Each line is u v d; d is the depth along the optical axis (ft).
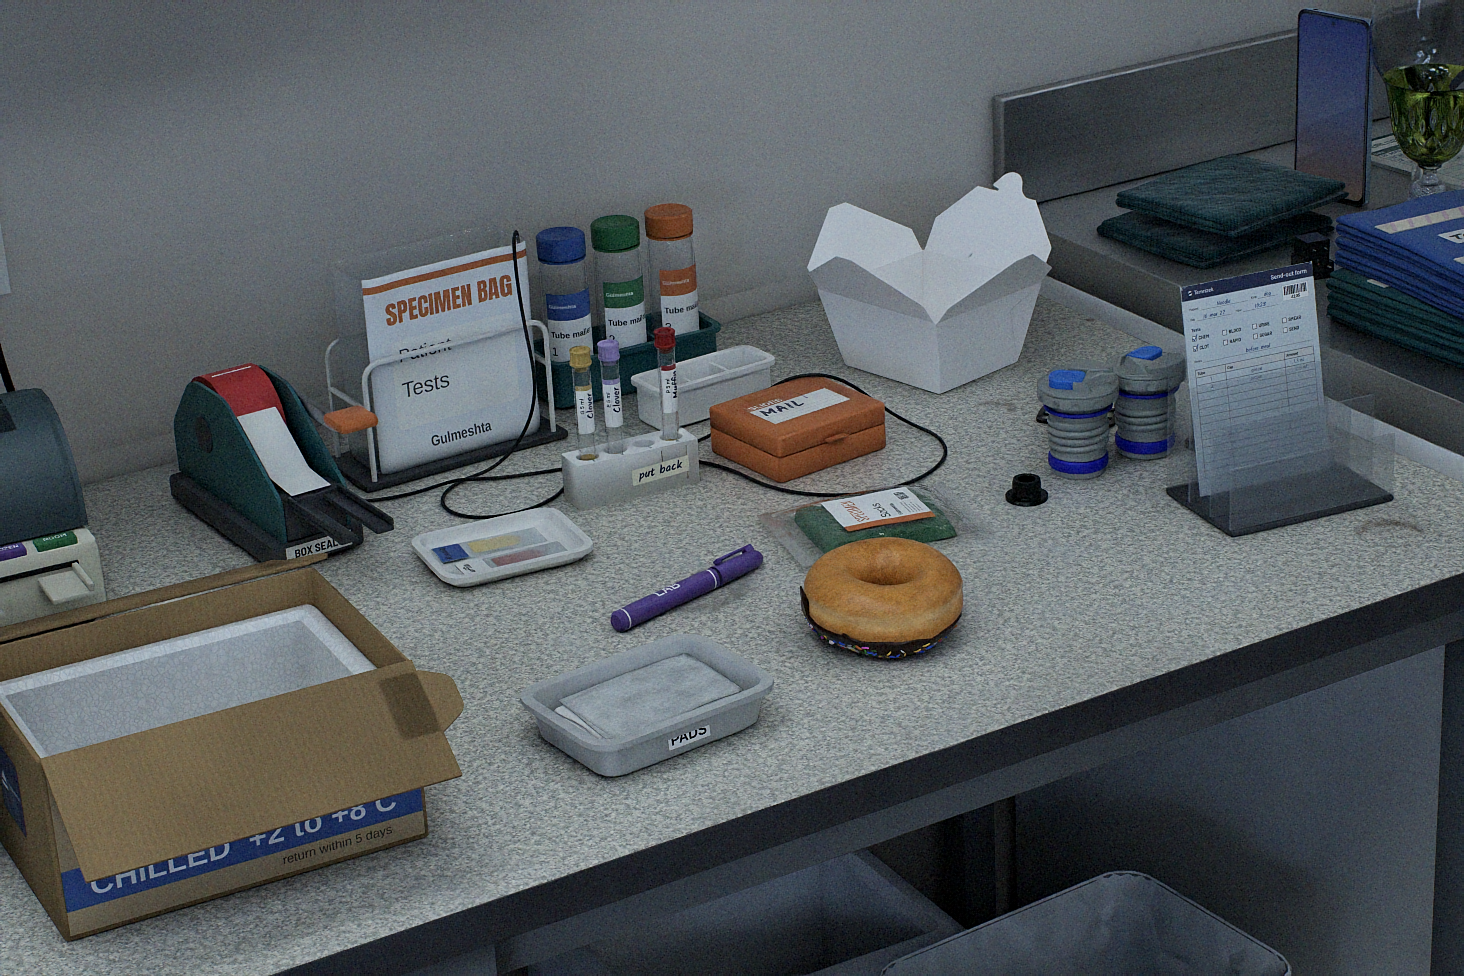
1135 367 7.255
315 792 5.474
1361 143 8.479
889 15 8.327
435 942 5.578
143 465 7.607
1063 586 6.708
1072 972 7.936
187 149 7.402
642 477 7.263
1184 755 8.555
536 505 7.239
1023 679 6.310
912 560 6.519
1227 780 8.406
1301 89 8.578
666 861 5.795
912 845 9.330
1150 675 6.304
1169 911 7.854
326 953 5.470
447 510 7.244
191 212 7.459
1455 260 7.342
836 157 8.385
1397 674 7.663
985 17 8.494
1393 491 7.089
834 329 7.956
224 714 5.520
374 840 5.773
